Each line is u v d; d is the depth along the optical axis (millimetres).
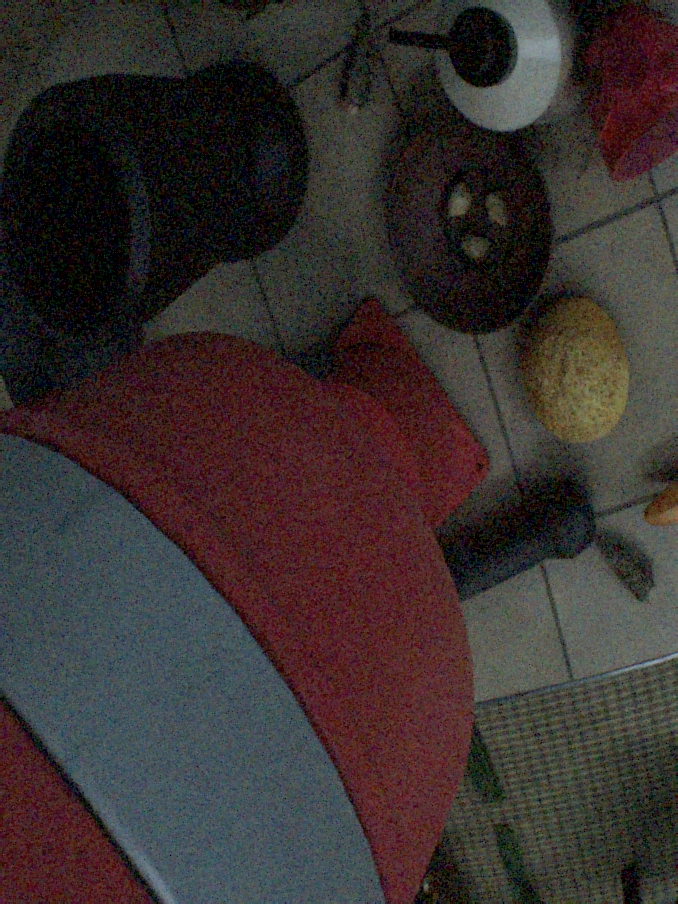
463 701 109
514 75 349
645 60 355
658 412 494
